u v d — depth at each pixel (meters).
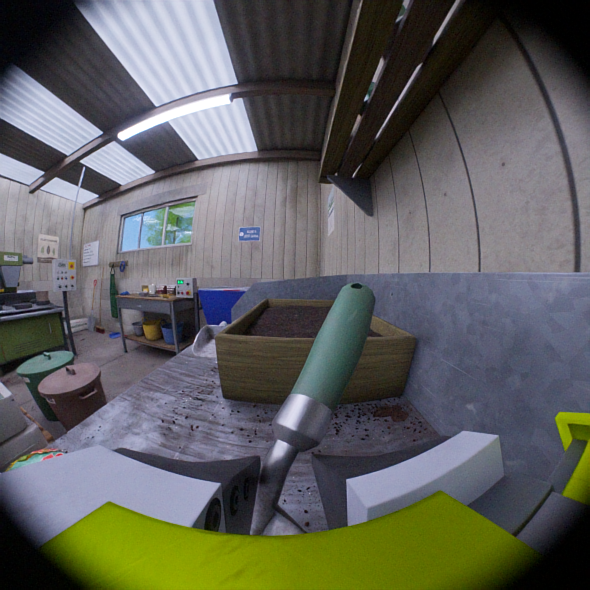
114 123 0.848
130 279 2.307
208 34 0.413
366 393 0.360
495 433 0.103
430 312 0.316
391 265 0.529
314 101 1.164
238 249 2.283
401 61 0.127
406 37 0.087
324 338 0.098
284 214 2.245
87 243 2.212
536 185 0.077
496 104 0.082
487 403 0.133
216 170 2.171
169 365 0.463
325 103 1.186
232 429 0.267
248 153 2.056
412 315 0.385
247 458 0.056
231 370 0.354
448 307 0.261
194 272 2.307
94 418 0.161
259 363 0.352
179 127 1.300
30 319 0.729
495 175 0.128
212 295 1.739
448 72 0.114
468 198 0.196
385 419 0.286
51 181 1.074
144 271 2.298
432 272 0.312
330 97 1.090
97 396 0.596
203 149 1.838
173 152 1.751
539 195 0.077
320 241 2.280
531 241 0.098
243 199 2.221
